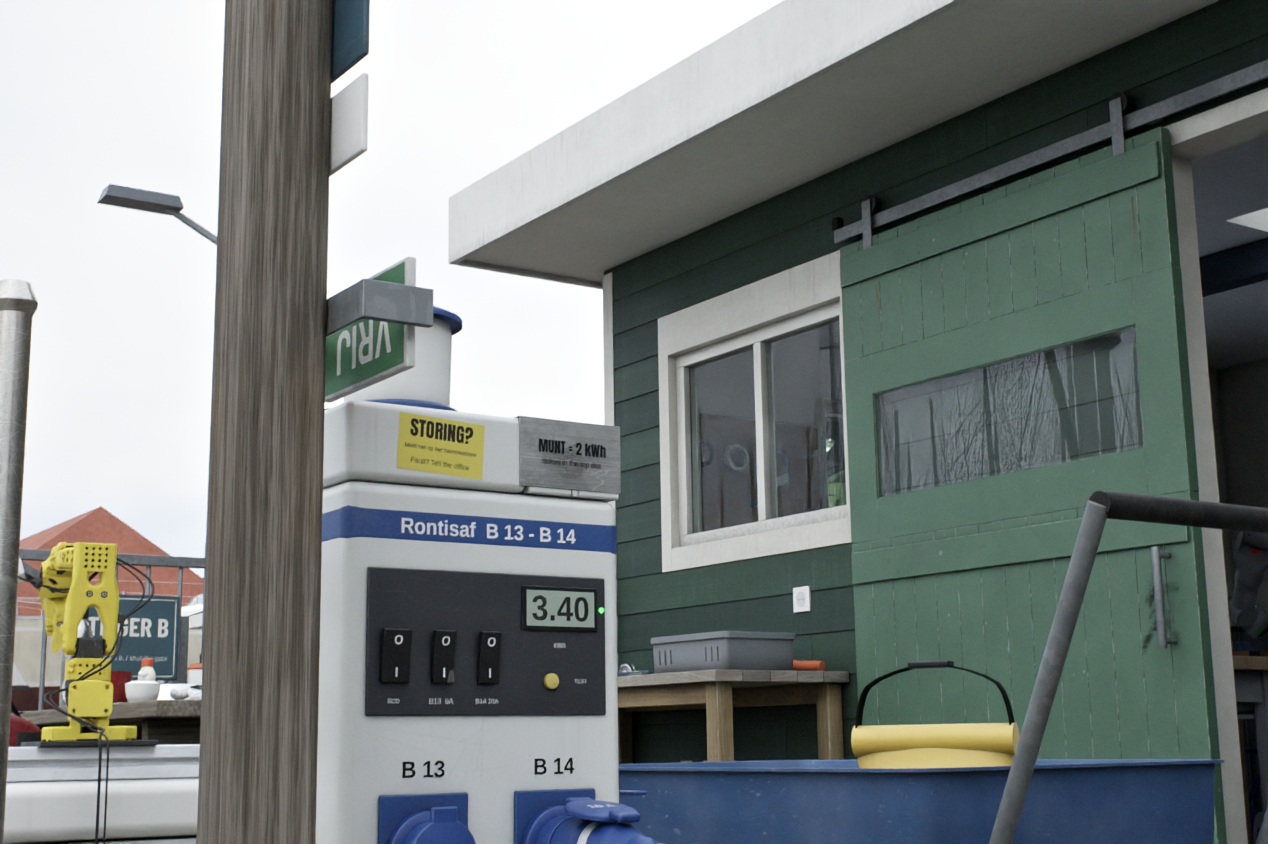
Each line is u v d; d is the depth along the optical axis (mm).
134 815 1928
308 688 1236
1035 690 1808
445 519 1444
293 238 1291
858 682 5192
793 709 5529
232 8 1345
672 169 5596
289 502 1252
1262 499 8505
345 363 1374
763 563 5739
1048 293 4687
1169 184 4395
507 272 6716
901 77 4847
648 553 6326
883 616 5126
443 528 1441
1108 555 4423
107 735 1986
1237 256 6568
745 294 5964
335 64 1336
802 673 5208
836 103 5037
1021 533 4671
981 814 1961
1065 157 4758
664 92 5398
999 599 4733
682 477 6246
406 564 1416
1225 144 4446
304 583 1248
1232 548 8626
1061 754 4492
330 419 1437
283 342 1271
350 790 1354
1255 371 8611
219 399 1283
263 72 1300
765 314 5855
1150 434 4346
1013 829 1830
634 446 6476
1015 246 4810
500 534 1473
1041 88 4865
